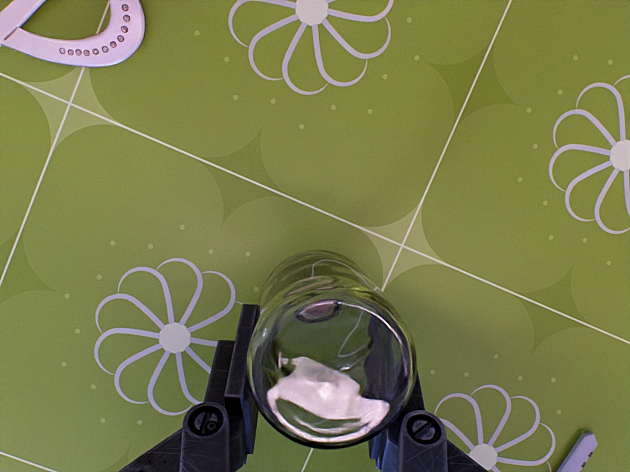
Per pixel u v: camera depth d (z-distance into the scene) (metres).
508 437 0.227
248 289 0.213
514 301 0.221
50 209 0.204
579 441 0.226
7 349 0.209
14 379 0.210
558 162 0.216
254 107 0.206
